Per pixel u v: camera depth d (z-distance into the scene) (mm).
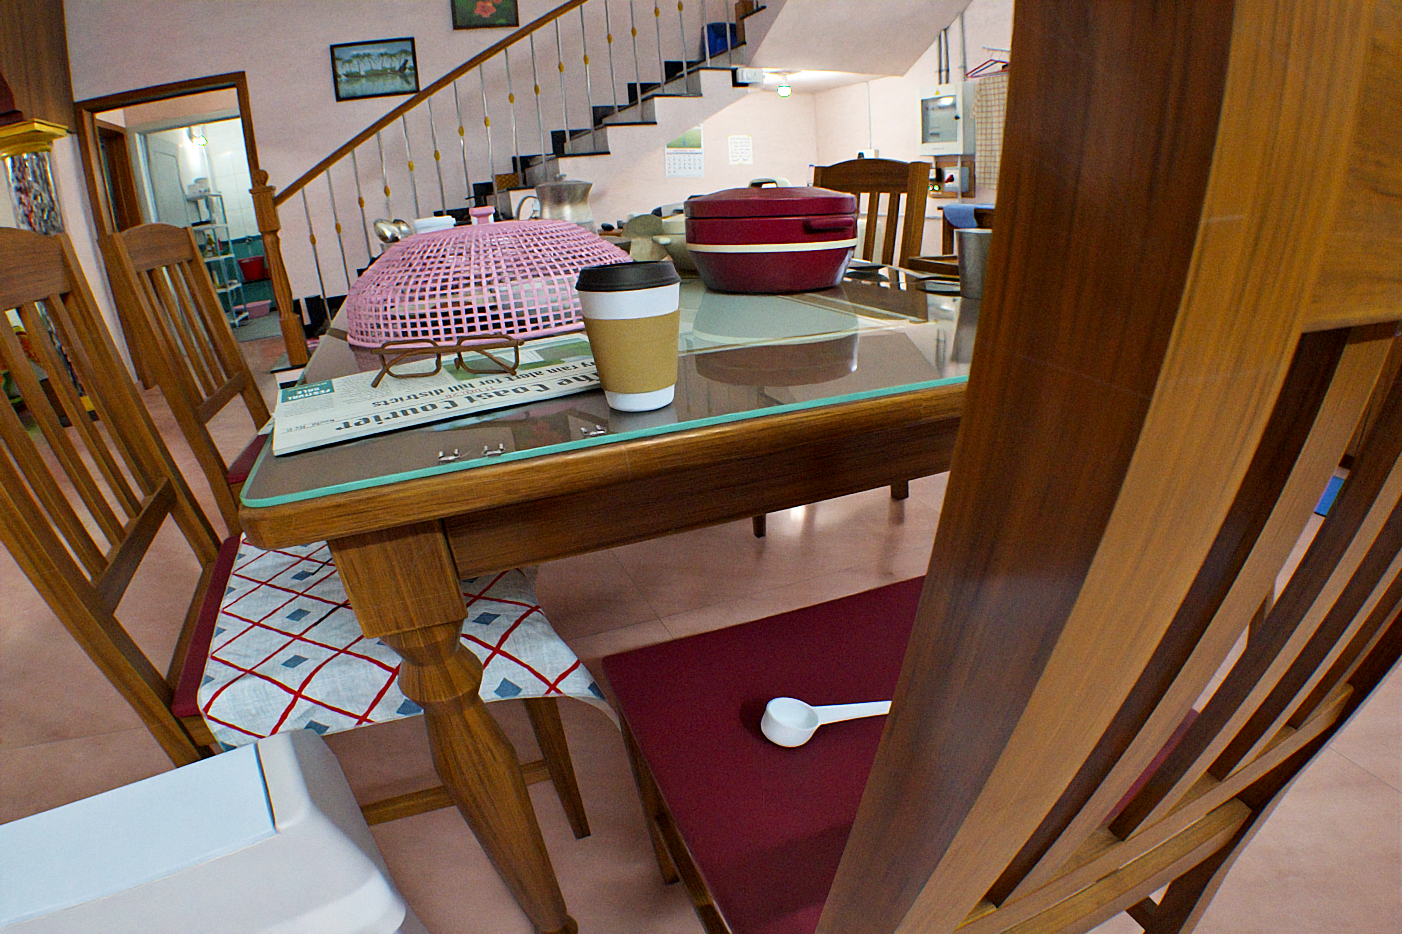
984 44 3276
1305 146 67
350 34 3590
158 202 4645
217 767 438
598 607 1505
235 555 910
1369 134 77
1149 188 72
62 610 526
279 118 3654
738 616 1447
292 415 508
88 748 1046
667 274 436
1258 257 74
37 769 975
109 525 658
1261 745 309
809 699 607
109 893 323
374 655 686
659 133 3597
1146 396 81
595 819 959
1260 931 640
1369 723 927
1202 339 78
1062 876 283
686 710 603
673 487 541
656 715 599
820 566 1615
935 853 153
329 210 4009
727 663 664
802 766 531
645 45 4268
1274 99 61
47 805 898
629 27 4177
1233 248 71
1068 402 94
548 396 516
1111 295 82
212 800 407
